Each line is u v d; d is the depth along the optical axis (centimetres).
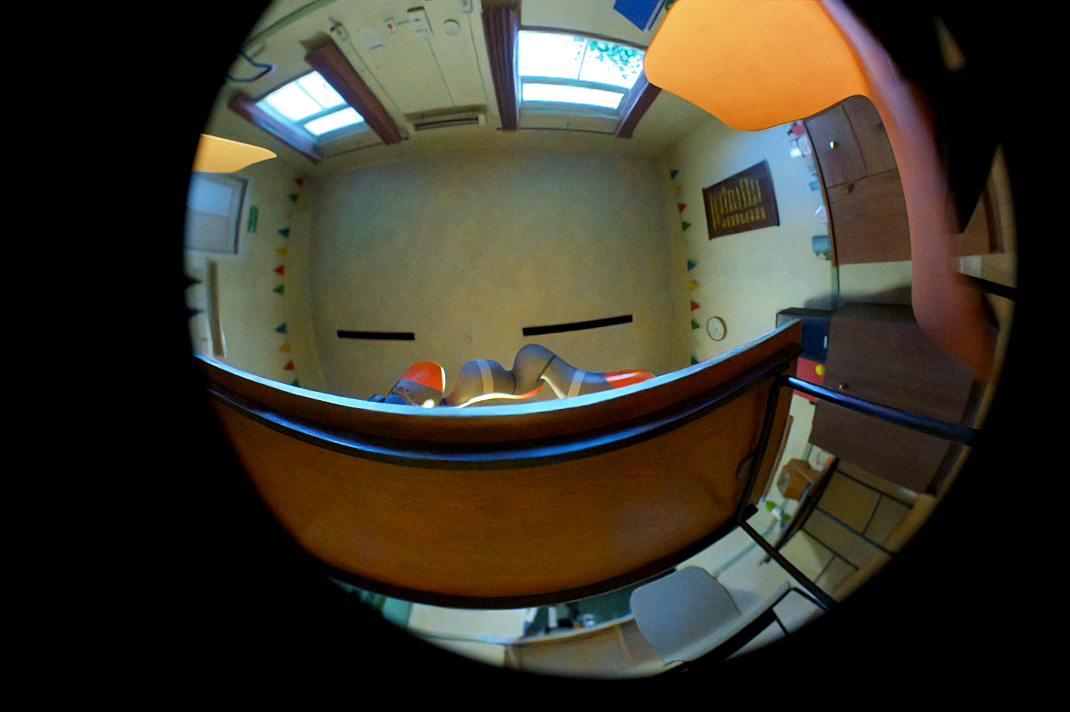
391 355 194.7
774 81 25.4
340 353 164.8
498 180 253.8
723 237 212.3
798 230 128.8
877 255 52.8
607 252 289.6
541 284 262.4
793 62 19.3
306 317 141.9
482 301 239.9
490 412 21.2
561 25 100.0
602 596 133.6
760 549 71.5
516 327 249.7
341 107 94.2
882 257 50.4
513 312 250.1
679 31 23.0
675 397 28.2
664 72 34.6
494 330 241.4
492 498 18.9
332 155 131.0
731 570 61.6
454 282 231.0
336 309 169.7
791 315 110.1
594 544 21.9
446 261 229.5
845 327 68.4
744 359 33.0
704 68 30.0
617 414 25.5
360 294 186.4
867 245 57.6
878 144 43.6
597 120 222.5
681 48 26.8
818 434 68.3
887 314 52.1
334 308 168.5
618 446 21.4
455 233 234.7
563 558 19.7
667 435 27.5
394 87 106.6
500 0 71.6
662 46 27.5
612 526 23.4
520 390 65.1
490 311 241.9
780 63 21.0
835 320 74.5
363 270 190.3
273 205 88.8
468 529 16.4
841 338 69.8
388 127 135.8
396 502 13.4
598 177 293.2
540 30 99.8
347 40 45.5
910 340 34.4
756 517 109.2
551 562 18.9
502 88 142.0
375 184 199.2
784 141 126.6
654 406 27.1
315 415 11.4
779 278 148.5
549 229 269.6
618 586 18.5
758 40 18.9
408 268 213.0
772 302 155.1
